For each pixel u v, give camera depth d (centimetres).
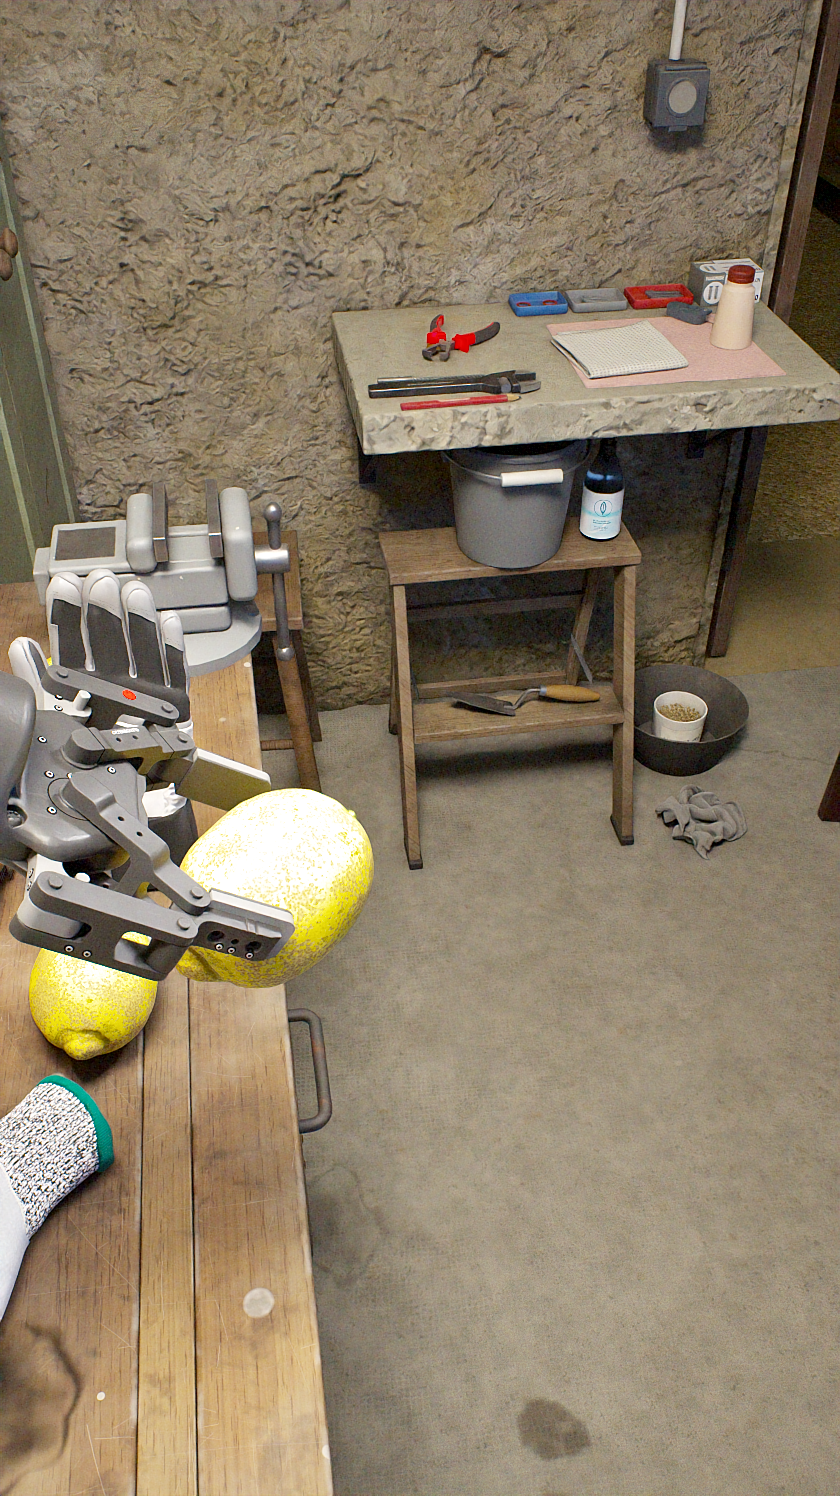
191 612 107.4
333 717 248.0
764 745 241.4
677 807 218.1
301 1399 61.0
